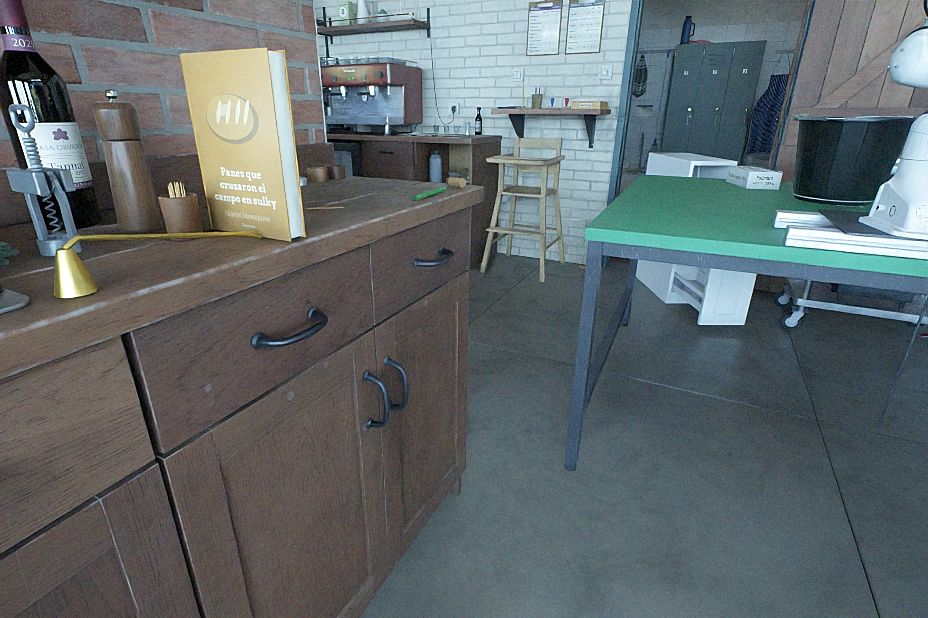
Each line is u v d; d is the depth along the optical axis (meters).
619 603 1.119
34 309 0.405
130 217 0.647
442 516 1.357
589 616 1.090
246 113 0.579
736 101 5.504
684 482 1.488
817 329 2.553
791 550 1.258
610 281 3.262
